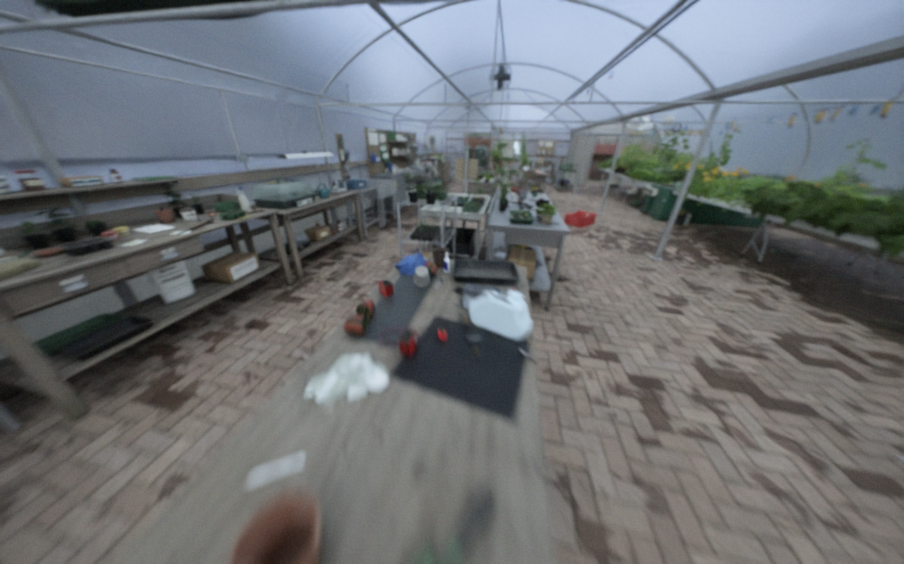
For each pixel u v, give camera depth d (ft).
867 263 13.257
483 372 2.965
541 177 22.954
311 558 1.374
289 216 9.440
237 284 8.225
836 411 5.625
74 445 4.672
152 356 6.604
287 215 9.347
